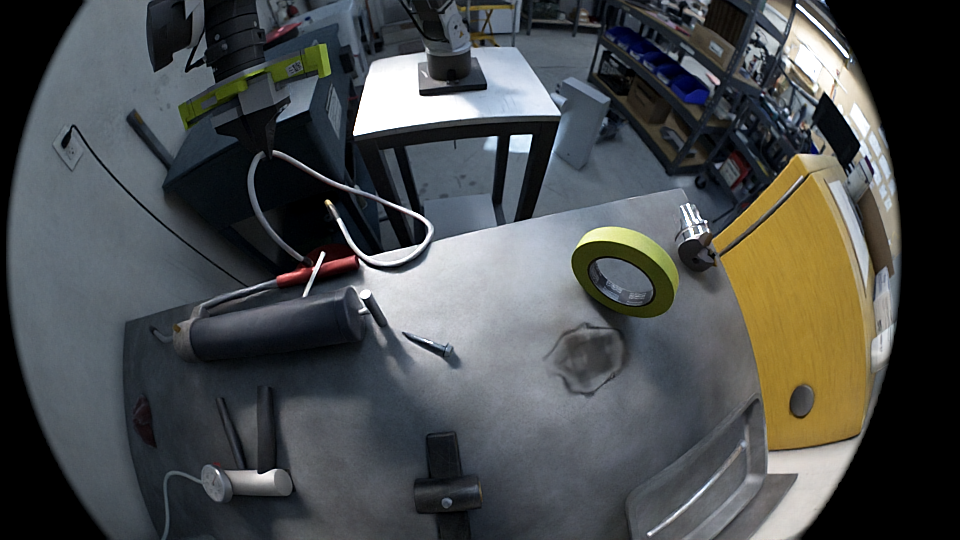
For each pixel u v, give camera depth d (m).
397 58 0.617
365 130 0.476
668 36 1.018
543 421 0.262
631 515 0.164
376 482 0.238
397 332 0.317
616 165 1.586
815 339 0.143
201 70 0.647
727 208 1.409
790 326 0.208
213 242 0.781
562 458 0.240
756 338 0.293
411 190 1.093
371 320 0.325
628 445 0.235
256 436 0.255
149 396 0.258
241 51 0.154
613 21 2.558
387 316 0.326
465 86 0.506
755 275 0.299
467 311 0.324
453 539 0.193
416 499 0.200
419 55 0.615
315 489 0.229
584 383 0.276
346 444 0.258
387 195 0.643
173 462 0.208
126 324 0.323
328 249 0.934
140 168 0.419
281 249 1.310
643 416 0.248
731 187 1.179
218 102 0.187
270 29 1.209
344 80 0.982
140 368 0.281
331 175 0.737
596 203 1.457
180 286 0.577
